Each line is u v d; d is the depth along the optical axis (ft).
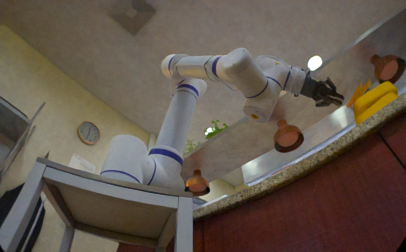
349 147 1.624
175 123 3.184
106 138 8.180
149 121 9.888
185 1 6.452
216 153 4.370
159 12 6.653
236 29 7.115
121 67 8.002
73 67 7.858
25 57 6.520
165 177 2.618
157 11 6.599
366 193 1.309
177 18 6.836
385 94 1.819
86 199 1.760
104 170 2.157
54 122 6.538
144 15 6.683
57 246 4.382
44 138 5.907
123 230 2.306
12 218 1.012
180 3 6.493
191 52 7.692
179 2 6.469
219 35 7.268
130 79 8.378
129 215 1.945
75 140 6.940
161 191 1.617
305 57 7.767
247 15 6.769
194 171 4.723
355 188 1.407
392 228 1.041
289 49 7.571
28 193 1.177
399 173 1.186
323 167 1.762
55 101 6.975
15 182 4.403
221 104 9.296
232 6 6.572
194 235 2.383
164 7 6.563
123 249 3.174
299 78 2.308
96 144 7.629
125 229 2.271
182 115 3.304
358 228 1.206
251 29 7.104
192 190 4.490
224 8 6.622
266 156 9.274
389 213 1.104
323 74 3.144
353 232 1.217
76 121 7.388
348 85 3.272
